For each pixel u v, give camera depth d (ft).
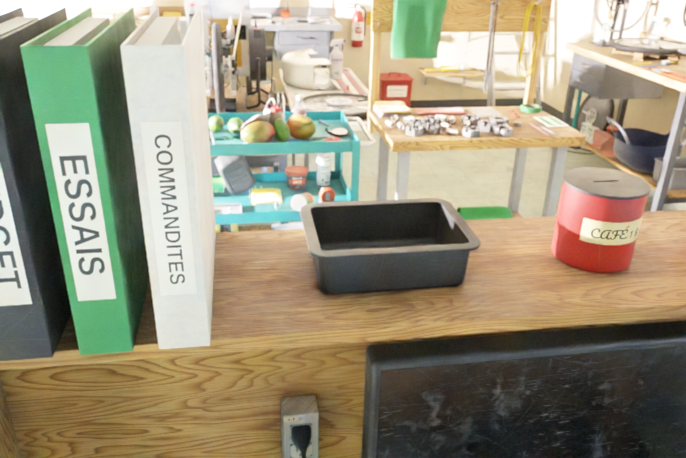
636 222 2.528
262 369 3.183
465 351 2.610
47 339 1.982
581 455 2.951
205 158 2.350
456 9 9.520
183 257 1.934
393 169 15.577
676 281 2.546
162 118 1.744
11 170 1.740
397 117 9.409
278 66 19.500
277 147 8.322
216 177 9.974
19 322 1.942
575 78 15.185
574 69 15.210
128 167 2.134
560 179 9.343
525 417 2.787
